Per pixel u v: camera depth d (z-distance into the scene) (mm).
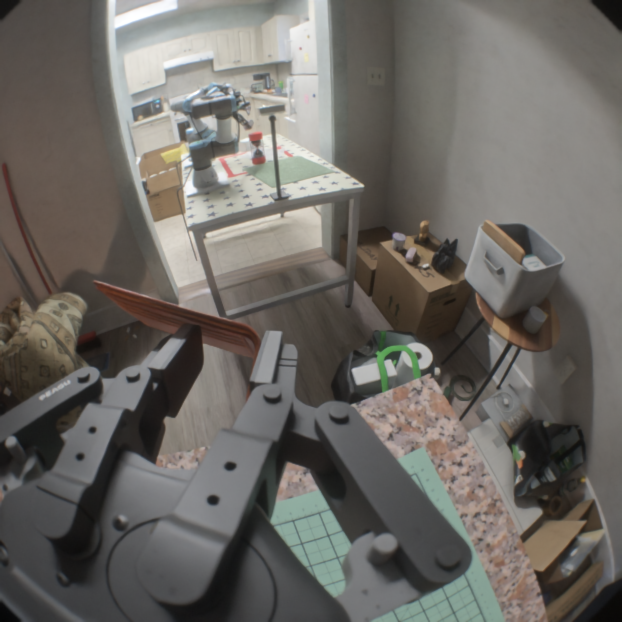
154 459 77
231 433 61
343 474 61
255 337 110
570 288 774
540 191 779
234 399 1314
